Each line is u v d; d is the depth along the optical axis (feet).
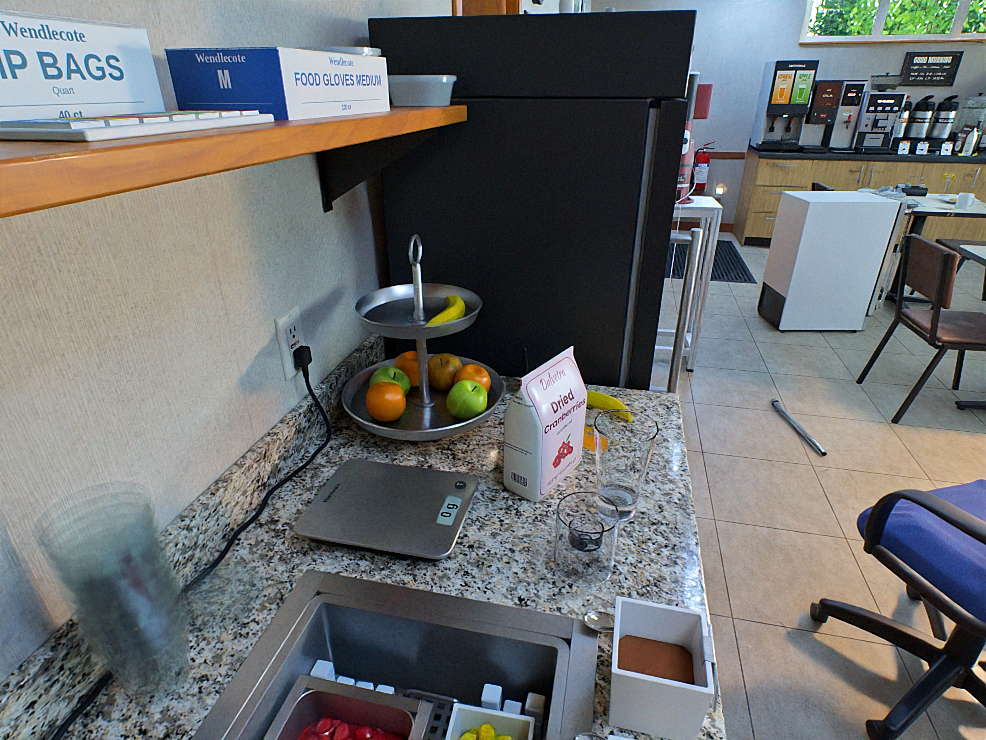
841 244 11.611
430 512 2.678
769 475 7.933
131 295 2.085
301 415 3.198
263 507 2.828
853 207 11.282
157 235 2.175
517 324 4.022
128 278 2.065
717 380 10.486
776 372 10.776
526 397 2.644
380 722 2.096
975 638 4.726
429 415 3.446
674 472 3.114
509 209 3.680
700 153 20.090
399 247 3.963
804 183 17.953
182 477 2.431
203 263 2.429
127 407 2.115
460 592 2.378
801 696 5.068
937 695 4.710
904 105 17.541
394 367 3.582
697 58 18.892
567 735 1.845
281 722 1.996
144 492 2.235
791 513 7.229
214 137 1.278
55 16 1.719
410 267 4.011
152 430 2.244
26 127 1.126
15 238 1.667
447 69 3.398
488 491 2.969
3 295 1.650
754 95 18.994
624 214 3.537
